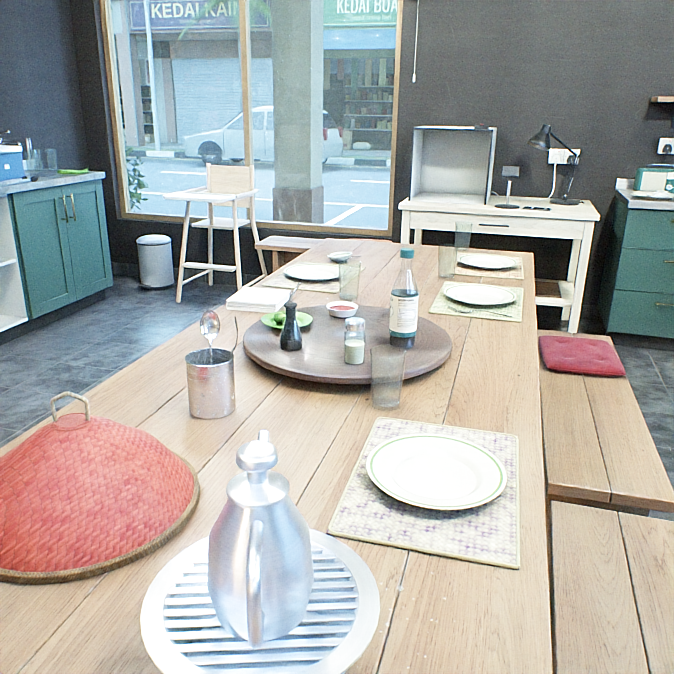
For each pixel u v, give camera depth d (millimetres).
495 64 3812
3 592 756
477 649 687
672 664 1045
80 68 4570
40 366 3290
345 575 675
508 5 3688
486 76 3847
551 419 1868
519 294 1994
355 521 890
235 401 1218
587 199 3923
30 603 740
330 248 2615
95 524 800
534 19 3675
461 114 3960
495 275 2217
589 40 3634
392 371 1301
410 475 1001
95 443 855
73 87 4562
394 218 4301
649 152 3741
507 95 3851
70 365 3308
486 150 3957
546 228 3481
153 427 1147
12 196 3437
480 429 1159
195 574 708
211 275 4722
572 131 3818
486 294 1983
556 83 3755
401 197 4240
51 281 3813
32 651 675
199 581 663
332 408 1230
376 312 1673
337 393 1295
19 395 2961
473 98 3909
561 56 3701
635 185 3633
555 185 3947
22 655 670
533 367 1442
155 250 4557
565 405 1958
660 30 3523
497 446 1094
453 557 825
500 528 880
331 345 1437
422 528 877
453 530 874
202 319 1211
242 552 558
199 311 4204
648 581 1230
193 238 4781
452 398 1281
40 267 3710
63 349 3521
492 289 1993
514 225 3523
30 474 821
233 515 567
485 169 3997
